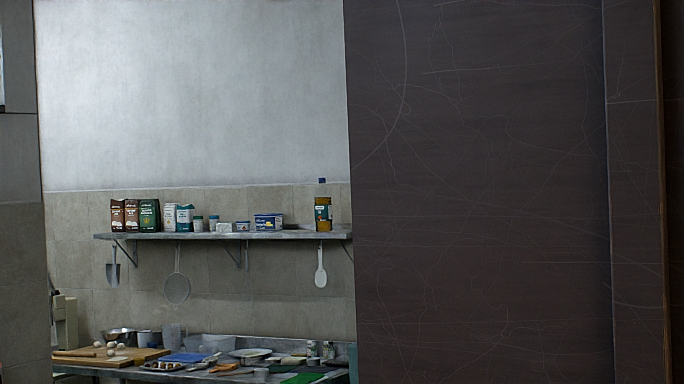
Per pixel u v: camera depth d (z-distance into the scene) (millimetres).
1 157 3849
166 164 6069
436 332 635
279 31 5629
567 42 586
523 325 606
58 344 6184
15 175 3905
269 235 5410
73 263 6474
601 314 583
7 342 3847
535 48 595
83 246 6425
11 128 3893
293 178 5625
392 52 642
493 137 611
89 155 6373
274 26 5644
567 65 586
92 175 6368
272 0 5643
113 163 6277
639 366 561
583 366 589
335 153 5484
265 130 5704
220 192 5872
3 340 3831
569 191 589
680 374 562
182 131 5998
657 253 554
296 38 5576
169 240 6077
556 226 594
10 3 3903
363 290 660
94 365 5495
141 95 6142
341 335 5508
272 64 5661
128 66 6183
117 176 6265
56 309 6220
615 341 567
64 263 6513
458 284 626
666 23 558
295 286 5642
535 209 600
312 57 5530
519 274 606
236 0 5764
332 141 5490
